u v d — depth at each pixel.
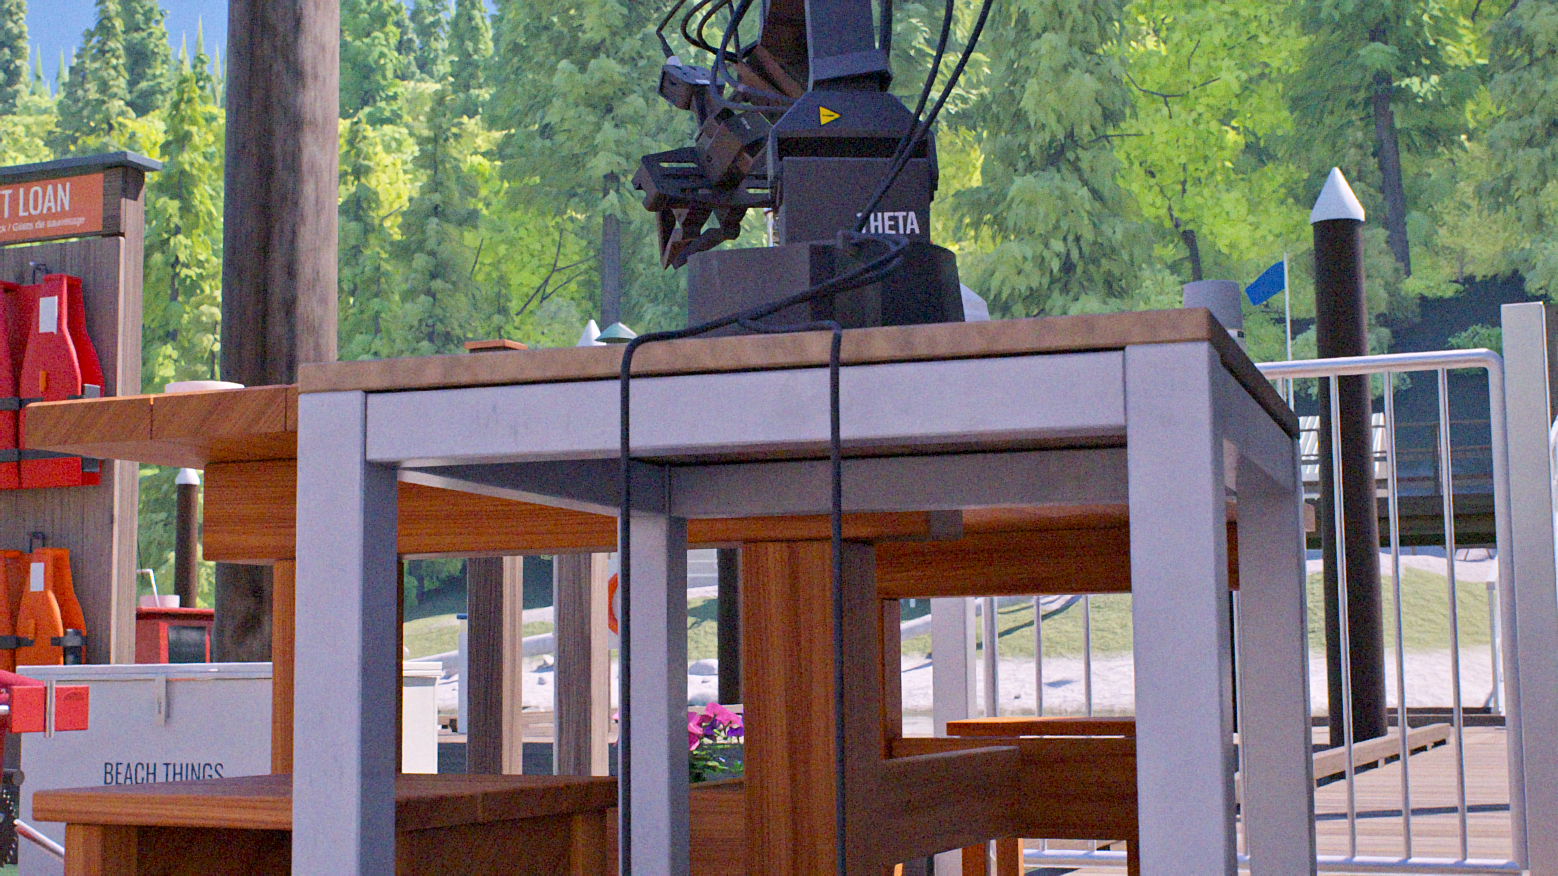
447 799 1.434
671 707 1.535
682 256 1.938
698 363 1.077
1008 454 1.474
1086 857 4.656
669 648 1.537
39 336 5.544
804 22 1.671
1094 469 1.454
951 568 3.113
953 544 3.116
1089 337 1.016
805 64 1.708
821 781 1.718
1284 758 1.393
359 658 1.120
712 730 4.770
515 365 1.109
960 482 1.482
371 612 1.133
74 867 1.526
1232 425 1.086
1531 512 4.353
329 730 1.121
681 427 1.078
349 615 1.124
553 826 1.580
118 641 5.548
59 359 5.510
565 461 1.384
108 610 5.534
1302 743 1.391
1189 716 0.983
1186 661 0.986
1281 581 1.406
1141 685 0.991
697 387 1.078
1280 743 1.395
